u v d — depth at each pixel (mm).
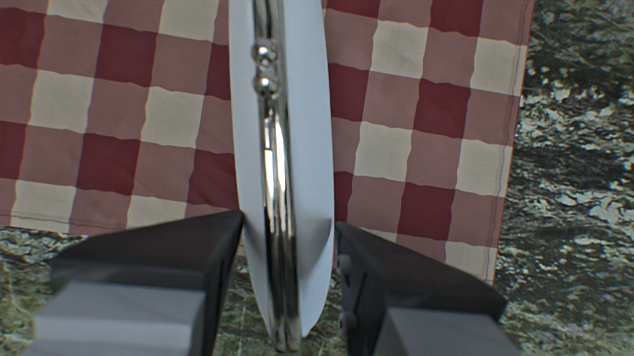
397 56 201
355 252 85
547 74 207
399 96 201
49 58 190
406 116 201
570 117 208
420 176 202
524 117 206
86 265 50
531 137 206
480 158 204
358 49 200
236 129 108
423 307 60
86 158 191
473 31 204
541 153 207
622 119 210
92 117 192
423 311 60
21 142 189
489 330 58
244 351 197
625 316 209
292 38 95
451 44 203
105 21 192
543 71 207
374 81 200
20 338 190
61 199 190
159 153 193
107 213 192
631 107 210
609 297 209
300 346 91
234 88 108
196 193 194
